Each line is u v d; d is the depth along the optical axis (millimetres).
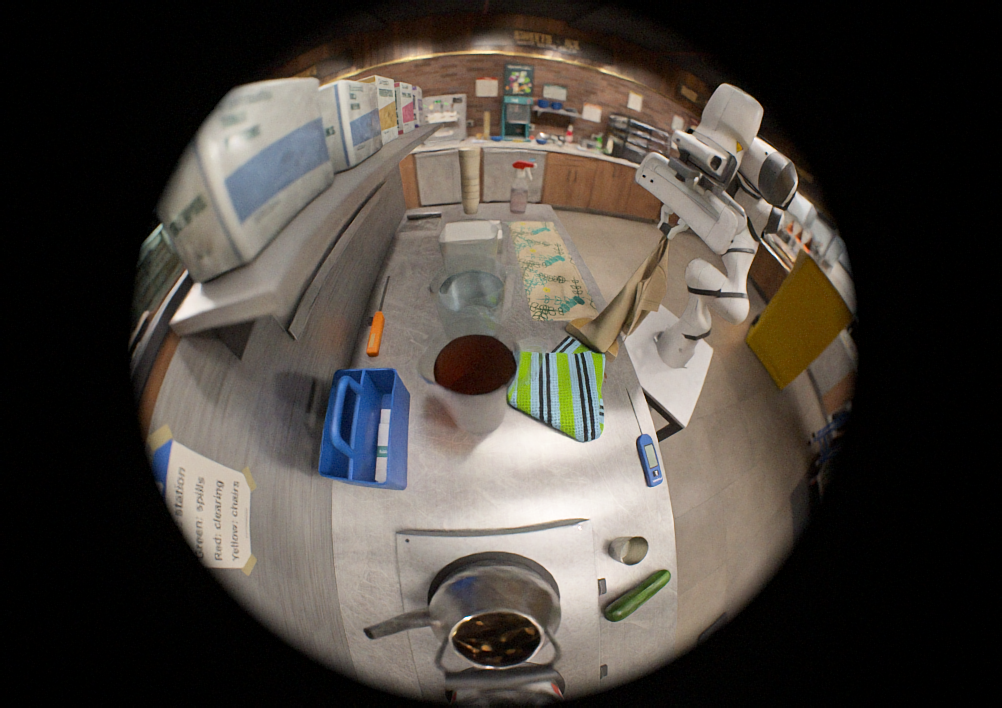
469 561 262
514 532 297
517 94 2086
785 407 1252
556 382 492
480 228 766
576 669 113
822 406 1070
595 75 1713
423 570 249
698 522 893
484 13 921
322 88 120
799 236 1329
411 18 870
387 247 801
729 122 114
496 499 379
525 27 1146
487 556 268
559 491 386
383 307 637
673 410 671
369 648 148
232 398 174
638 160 2353
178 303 90
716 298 518
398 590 257
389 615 216
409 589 225
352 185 176
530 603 159
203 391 127
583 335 564
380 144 292
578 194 2759
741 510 836
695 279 560
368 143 246
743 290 453
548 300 659
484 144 2184
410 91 415
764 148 111
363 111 200
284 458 253
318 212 143
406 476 387
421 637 166
